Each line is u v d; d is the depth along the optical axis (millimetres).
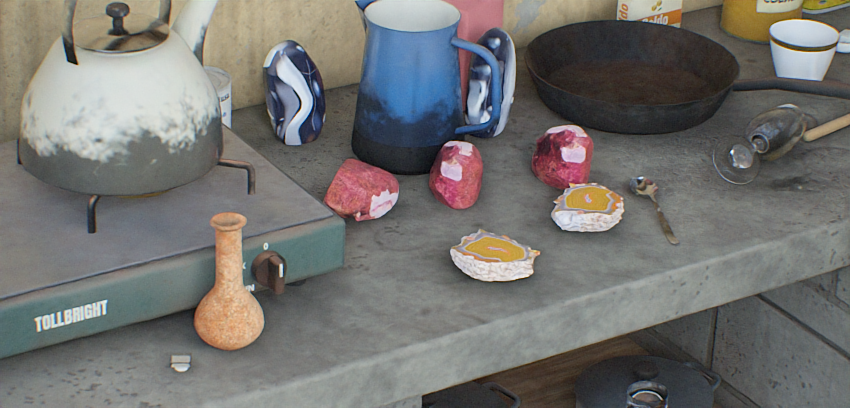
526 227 2334
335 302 2181
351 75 2650
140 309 2086
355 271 2238
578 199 2336
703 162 2487
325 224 2166
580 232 2328
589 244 2306
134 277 2068
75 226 2133
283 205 2187
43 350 2081
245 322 2069
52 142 2107
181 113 2117
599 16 2819
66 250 2090
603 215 2303
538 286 2223
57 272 2052
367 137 2430
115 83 2092
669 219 2362
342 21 2610
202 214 2164
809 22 2692
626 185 2429
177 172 2126
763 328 2741
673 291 2270
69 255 2082
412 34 2362
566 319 2204
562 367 2920
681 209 2383
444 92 2406
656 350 2950
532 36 2774
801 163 2494
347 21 2614
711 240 2323
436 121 2411
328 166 2445
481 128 2418
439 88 2400
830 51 2636
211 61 2536
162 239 2116
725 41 2798
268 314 2156
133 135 2094
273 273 2121
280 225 2149
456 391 2633
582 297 2209
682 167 2474
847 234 2379
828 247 2371
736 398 2821
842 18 2883
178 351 2089
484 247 2234
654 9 2779
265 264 2128
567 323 2207
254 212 2172
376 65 2395
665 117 2515
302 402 2065
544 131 2544
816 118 2603
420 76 2385
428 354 2125
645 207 2384
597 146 2514
